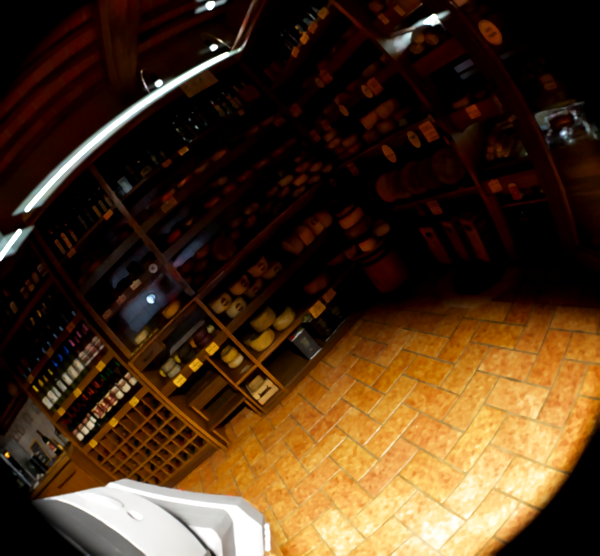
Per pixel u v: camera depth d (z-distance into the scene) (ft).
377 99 7.187
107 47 4.957
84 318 6.445
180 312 6.926
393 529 2.926
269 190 8.396
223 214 8.694
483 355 4.366
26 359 5.968
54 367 6.914
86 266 7.015
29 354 6.296
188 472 7.298
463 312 5.568
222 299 7.341
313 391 7.161
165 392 6.780
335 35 6.263
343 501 3.920
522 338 3.905
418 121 4.888
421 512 2.899
